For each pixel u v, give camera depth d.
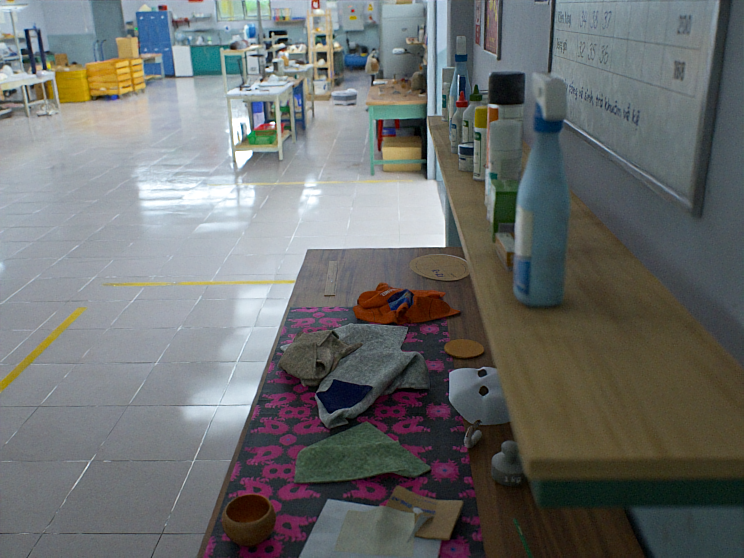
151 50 19.959
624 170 1.249
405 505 1.233
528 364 0.722
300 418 1.523
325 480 1.313
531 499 1.253
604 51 1.332
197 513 2.539
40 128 11.587
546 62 1.879
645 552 1.169
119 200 6.886
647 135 1.111
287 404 1.578
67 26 20.237
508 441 1.303
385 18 9.238
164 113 12.856
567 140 1.662
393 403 1.569
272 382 1.674
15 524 2.510
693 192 0.924
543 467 0.575
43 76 12.878
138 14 19.625
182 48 19.838
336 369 1.667
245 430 1.487
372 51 19.904
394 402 1.573
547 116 0.770
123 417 3.161
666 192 1.017
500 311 0.849
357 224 5.875
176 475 2.752
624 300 0.868
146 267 5.033
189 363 3.632
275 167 8.112
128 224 6.085
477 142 1.454
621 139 1.240
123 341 3.900
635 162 1.169
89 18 20.138
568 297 0.883
